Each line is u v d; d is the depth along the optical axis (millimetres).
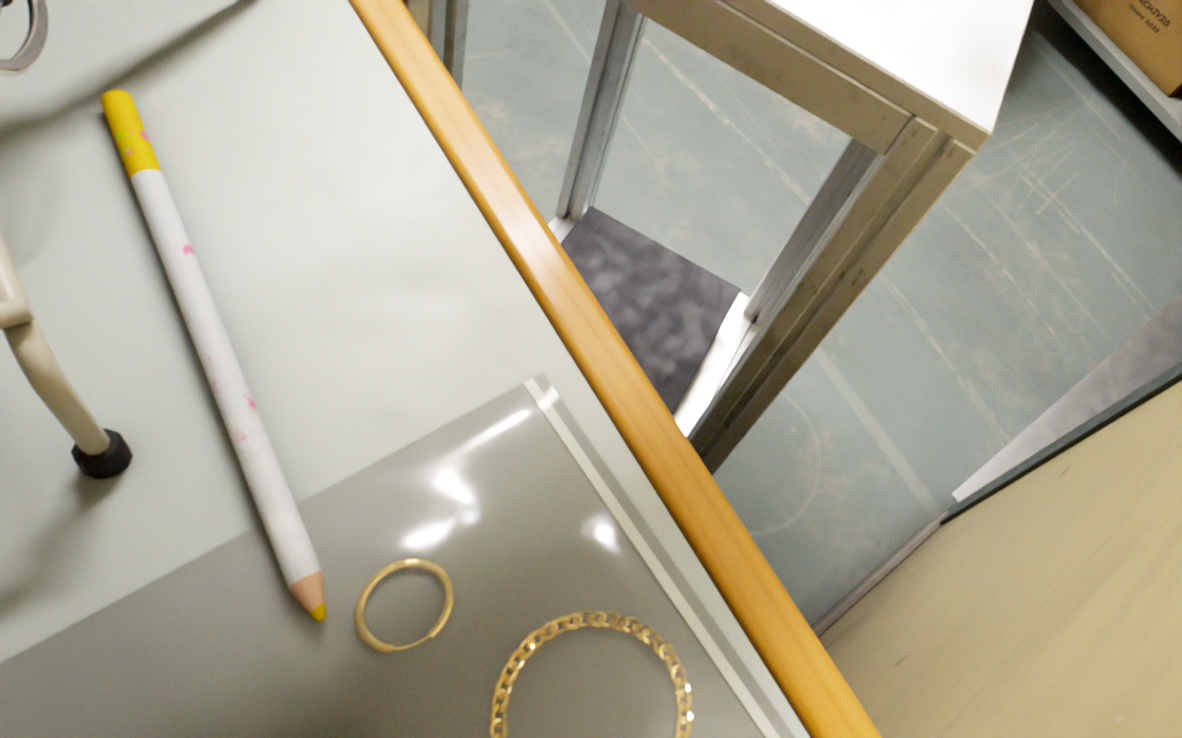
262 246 279
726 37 435
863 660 717
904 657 612
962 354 1566
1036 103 2164
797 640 277
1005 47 475
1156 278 1948
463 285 300
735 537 289
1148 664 306
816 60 427
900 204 480
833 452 1334
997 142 1996
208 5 322
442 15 503
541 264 318
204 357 245
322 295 278
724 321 1216
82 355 240
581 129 1071
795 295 565
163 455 235
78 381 236
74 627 207
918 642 624
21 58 232
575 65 1580
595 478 279
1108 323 1787
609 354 308
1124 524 509
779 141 1690
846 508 1288
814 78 435
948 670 494
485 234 315
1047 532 653
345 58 334
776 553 1202
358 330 276
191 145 288
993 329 1636
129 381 241
